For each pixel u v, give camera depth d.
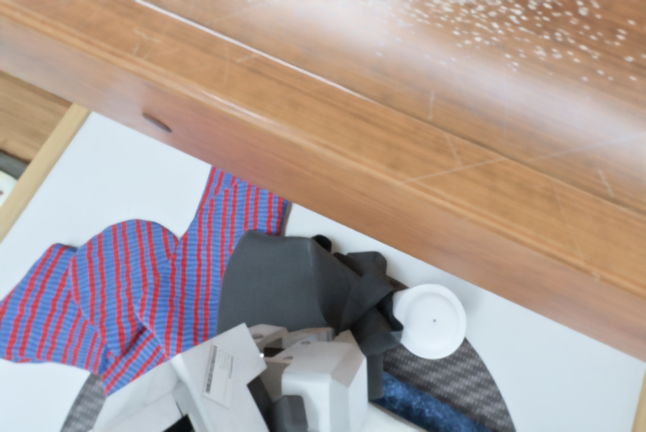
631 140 0.077
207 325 0.290
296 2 0.083
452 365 0.296
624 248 0.066
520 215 0.066
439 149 0.069
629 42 0.083
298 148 0.071
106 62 0.074
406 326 0.230
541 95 0.079
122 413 0.090
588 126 0.078
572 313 0.094
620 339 0.097
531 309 0.110
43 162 0.320
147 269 0.292
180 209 0.320
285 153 0.077
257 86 0.071
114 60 0.072
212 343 0.112
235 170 0.111
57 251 0.295
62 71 0.093
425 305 0.229
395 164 0.068
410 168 0.068
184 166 0.329
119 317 0.276
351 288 0.253
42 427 0.278
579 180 0.075
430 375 0.294
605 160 0.076
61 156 0.328
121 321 0.275
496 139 0.076
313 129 0.069
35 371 0.286
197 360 0.103
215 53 0.072
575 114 0.078
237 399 0.108
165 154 0.331
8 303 0.279
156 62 0.071
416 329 0.226
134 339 0.288
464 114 0.077
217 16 0.081
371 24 0.082
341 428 0.125
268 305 0.273
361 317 0.238
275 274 0.281
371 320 0.230
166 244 0.304
